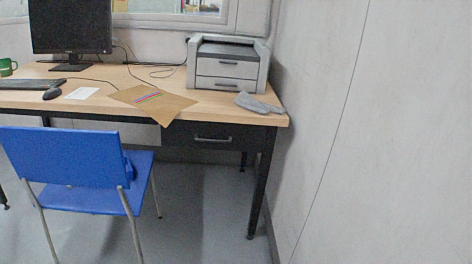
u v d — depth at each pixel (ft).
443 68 1.011
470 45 0.840
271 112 3.202
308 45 2.991
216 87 3.683
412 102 1.240
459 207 0.865
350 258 1.694
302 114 3.104
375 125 1.594
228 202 5.064
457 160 0.911
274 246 3.825
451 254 0.854
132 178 3.085
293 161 3.322
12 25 4.232
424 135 1.137
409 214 1.181
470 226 0.788
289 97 3.713
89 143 1.987
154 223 4.306
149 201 4.785
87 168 2.148
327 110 2.388
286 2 4.109
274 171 4.289
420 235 1.071
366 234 1.552
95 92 3.211
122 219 4.254
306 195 2.750
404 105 1.308
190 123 3.074
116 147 2.045
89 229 3.896
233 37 4.225
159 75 4.169
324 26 2.509
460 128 0.906
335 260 1.910
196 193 5.192
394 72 1.404
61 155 2.026
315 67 2.745
